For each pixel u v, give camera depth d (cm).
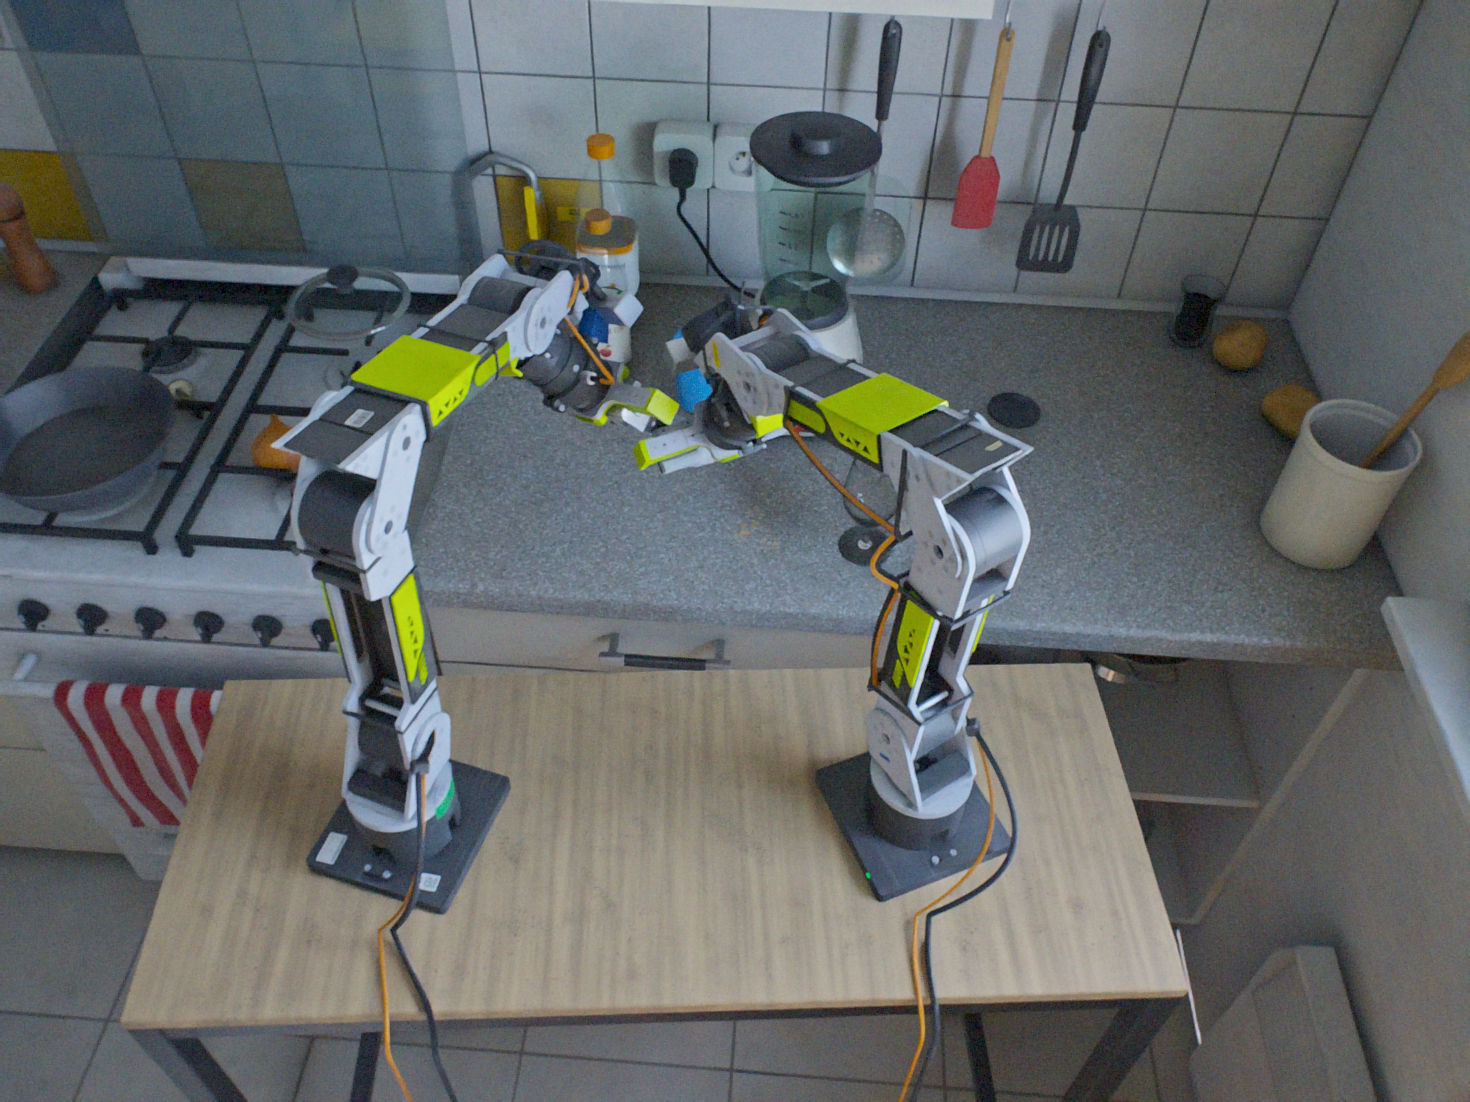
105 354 170.1
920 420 89.3
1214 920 187.2
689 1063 186.8
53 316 169.8
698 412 117.1
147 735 155.0
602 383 109.4
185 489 151.6
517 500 145.7
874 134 135.0
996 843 112.7
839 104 155.7
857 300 175.1
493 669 153.6
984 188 154.6
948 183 162.7
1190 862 193.7
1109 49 147.8
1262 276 169.4
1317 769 156.0
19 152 170.2
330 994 103.6
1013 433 155.4
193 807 116.0
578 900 109.8
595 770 119.4
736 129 157.3
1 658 155.4
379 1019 103.2
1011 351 167.2
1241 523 144.7
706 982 104.7
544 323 103.6
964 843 112.7
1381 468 137.6
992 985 104.9
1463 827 123.1
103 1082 183.9
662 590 136.1
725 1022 191.2
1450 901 124.6
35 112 165.5
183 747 154.0
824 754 121.0
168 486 147.0
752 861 112.7
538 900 109.8
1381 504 131.9
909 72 151.9
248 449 156.9
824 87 154.6
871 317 172.3
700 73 154.1
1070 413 158.3
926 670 106.2
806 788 118.2
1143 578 138.3
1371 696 143.4
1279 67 147.8
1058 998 105.2
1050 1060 187.7
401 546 91.6
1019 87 152.2
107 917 202.1
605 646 148.3
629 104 158.0
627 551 140.2
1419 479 135.7
